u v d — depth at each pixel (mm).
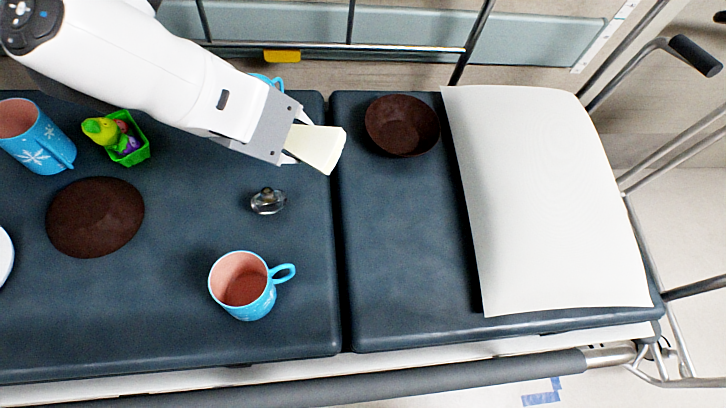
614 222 744
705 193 1929
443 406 1349
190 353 648
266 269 606
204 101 367
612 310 782
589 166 774
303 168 829
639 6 985
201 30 896
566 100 865
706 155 1866
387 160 865
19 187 730
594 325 781
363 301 725
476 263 787
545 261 695
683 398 1468
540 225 708
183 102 355
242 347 663
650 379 1254
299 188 807
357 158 857
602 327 827
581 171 763
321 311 707
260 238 751
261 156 480
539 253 697
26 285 658
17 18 269
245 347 664
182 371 715
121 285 680
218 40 846
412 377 415
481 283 734
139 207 732
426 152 889
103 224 675
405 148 884
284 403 390
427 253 783
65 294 661
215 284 620
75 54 276
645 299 754
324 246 761
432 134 876
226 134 366
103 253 693
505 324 741
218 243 735
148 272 695
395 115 911
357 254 763
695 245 1784
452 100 898
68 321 644
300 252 749
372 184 834
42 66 278
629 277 729
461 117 861
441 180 862
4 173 738
